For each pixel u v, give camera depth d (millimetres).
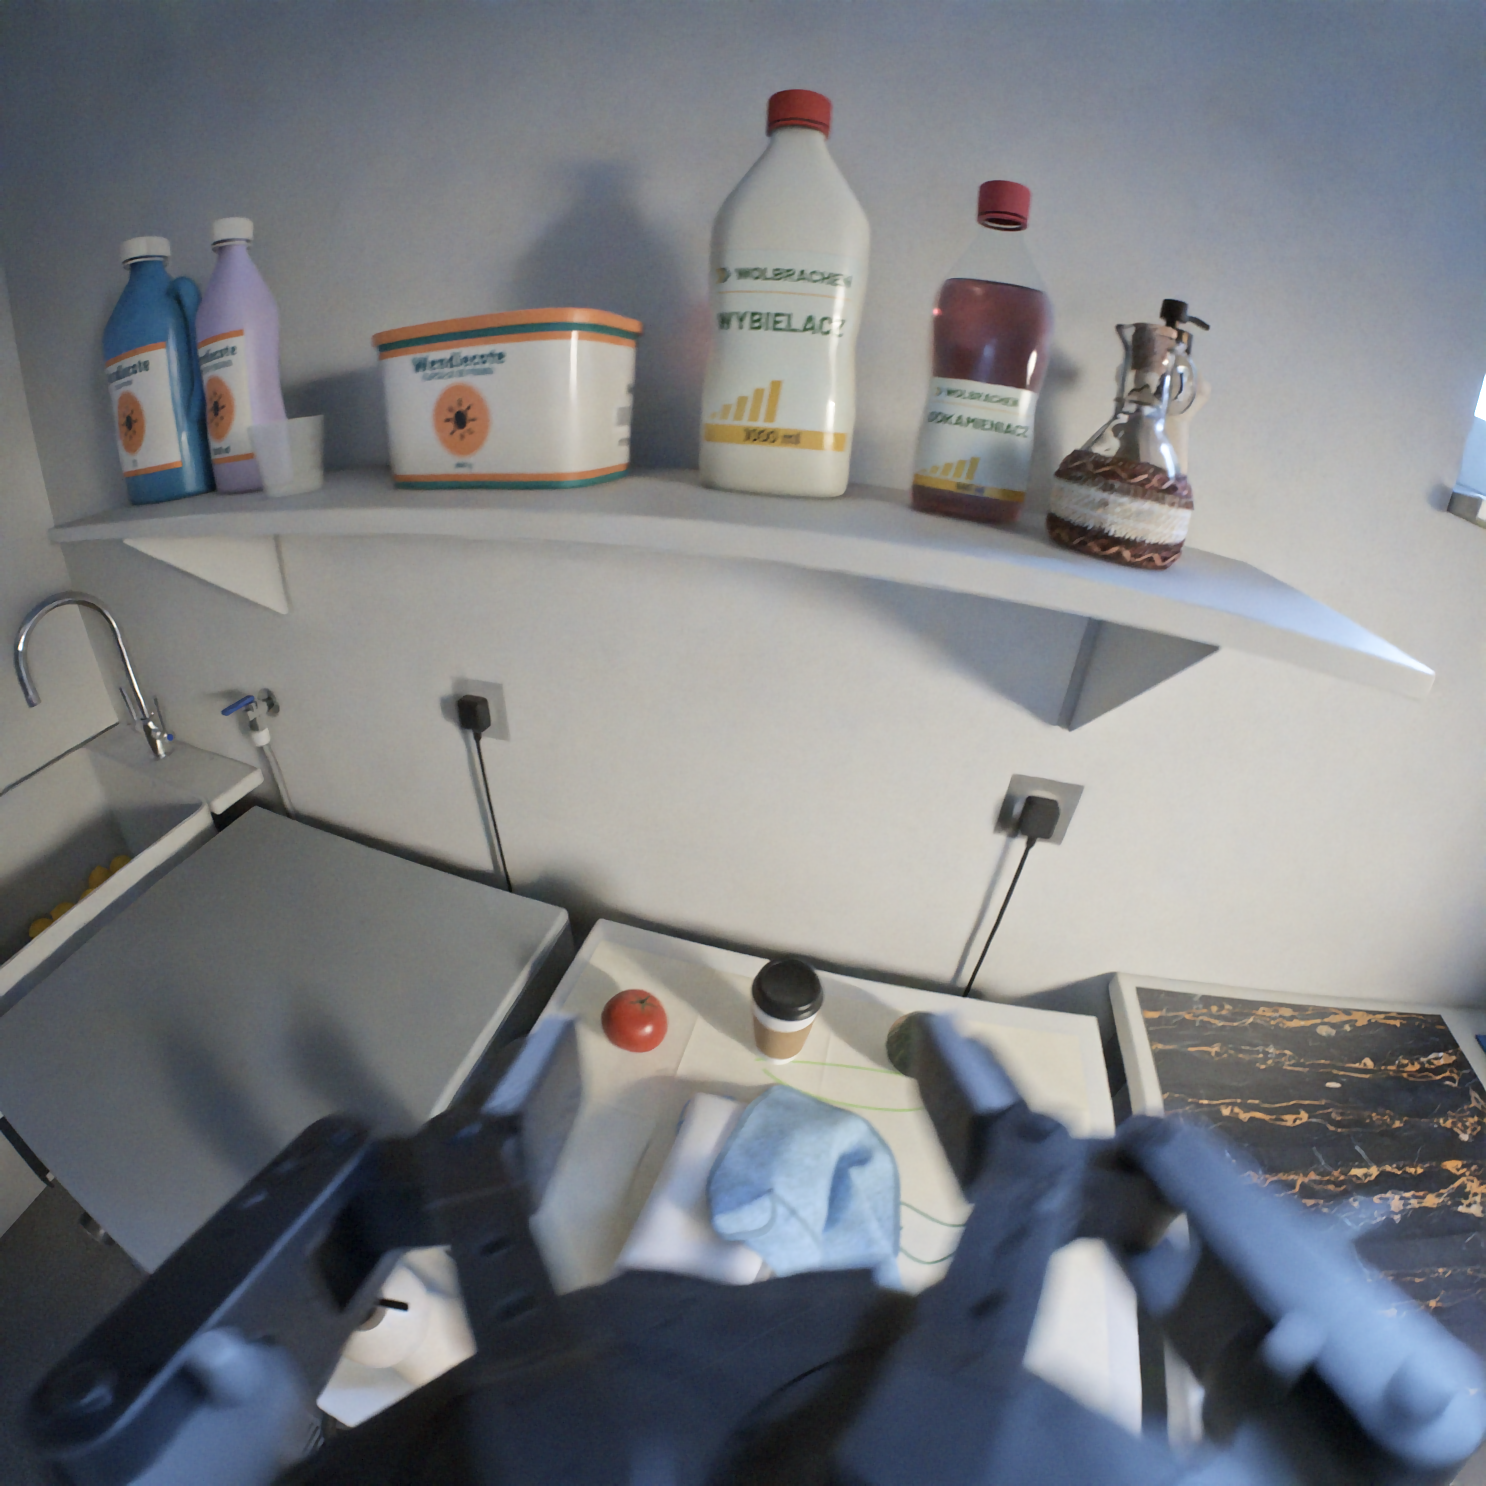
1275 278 313
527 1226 56
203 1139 405
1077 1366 313
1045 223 351
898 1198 448
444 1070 526
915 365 434
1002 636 526
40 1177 360
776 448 364
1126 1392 288
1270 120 251
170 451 461
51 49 339
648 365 482
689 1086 542
